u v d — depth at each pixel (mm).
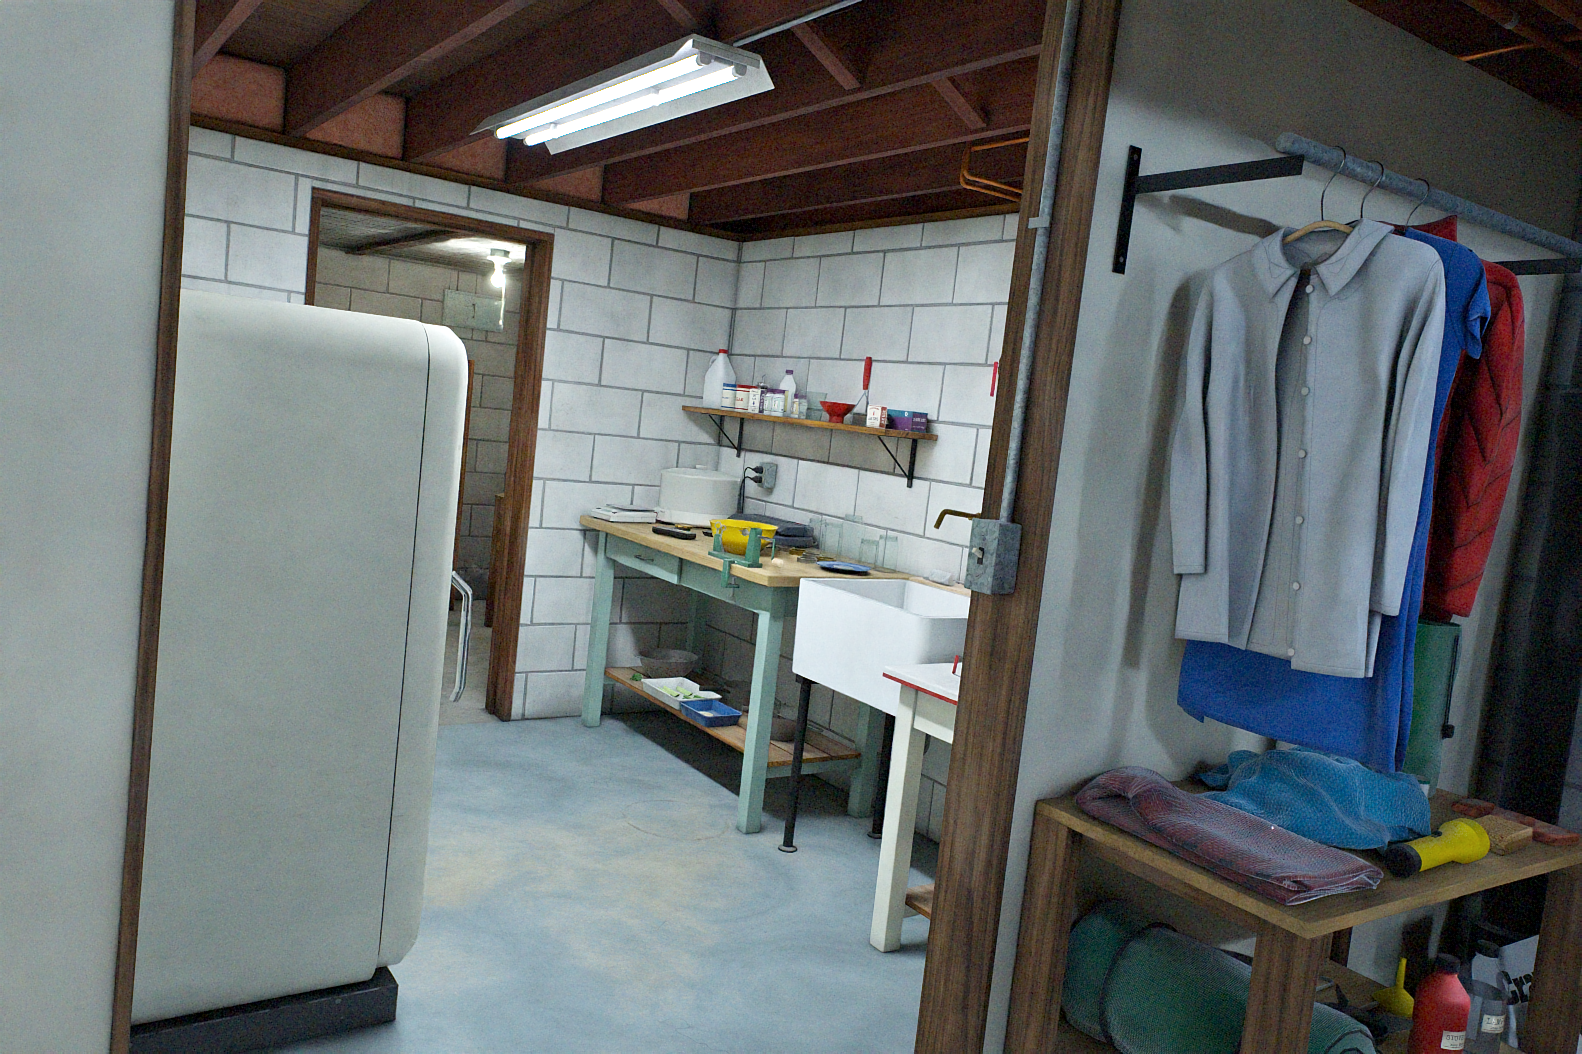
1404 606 1511
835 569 3928
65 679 1022
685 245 4997
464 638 2539
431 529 2403
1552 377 2481
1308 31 1874
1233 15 1767
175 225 1011
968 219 3960
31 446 985
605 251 4795
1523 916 2345
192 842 2226
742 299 5123
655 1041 2563
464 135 3803
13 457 979
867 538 4340
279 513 2230
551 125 3240
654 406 5020
